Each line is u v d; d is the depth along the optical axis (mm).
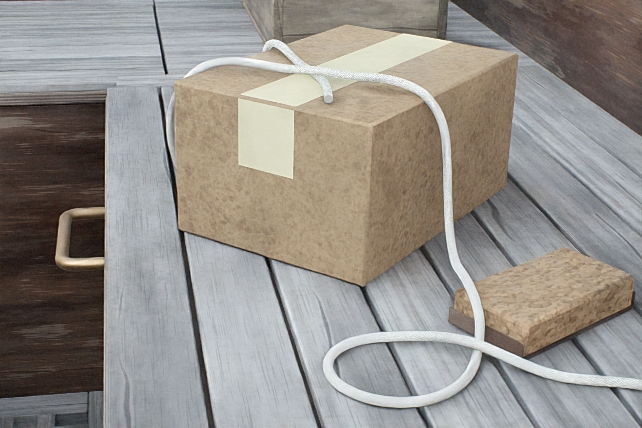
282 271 774
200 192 809
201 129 788
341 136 720
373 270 756
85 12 1545
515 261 800
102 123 1243
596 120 1124
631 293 725
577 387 638
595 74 1181
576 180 959
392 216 761
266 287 750
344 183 731
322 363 657
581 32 1211
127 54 1331
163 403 612
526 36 1376
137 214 865
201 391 625
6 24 1465
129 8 1576
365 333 693
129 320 701
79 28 1453
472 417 606
